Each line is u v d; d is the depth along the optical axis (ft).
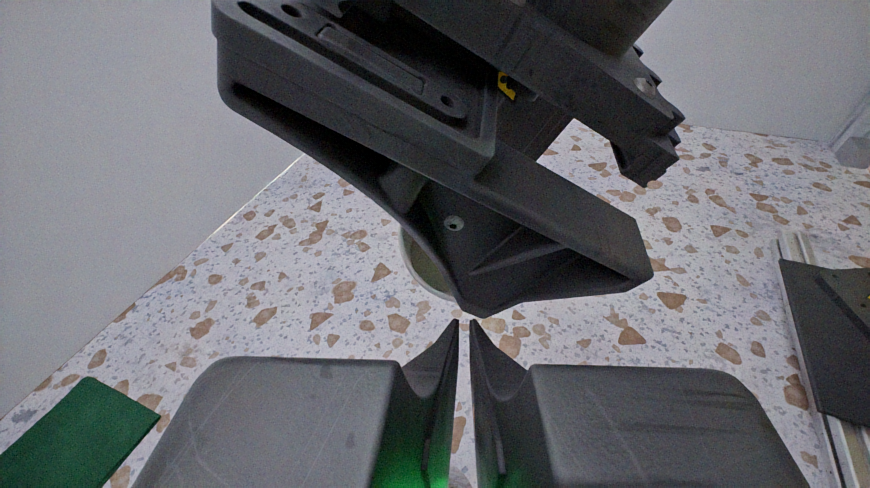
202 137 1.749
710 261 1.595
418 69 0.239
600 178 2.039
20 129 1.183
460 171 0.216
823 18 1.774
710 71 2.105
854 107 1.972
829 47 1.840
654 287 1.521
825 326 1.231
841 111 2.006
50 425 1.275
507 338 1.405
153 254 1.672
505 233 0.338
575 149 2.250
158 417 1.277
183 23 1.550
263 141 2.085
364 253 1.762
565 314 1.461
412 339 1.429
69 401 1.328
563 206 0.262
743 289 1.487
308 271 1.707
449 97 0.224
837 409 1.055
